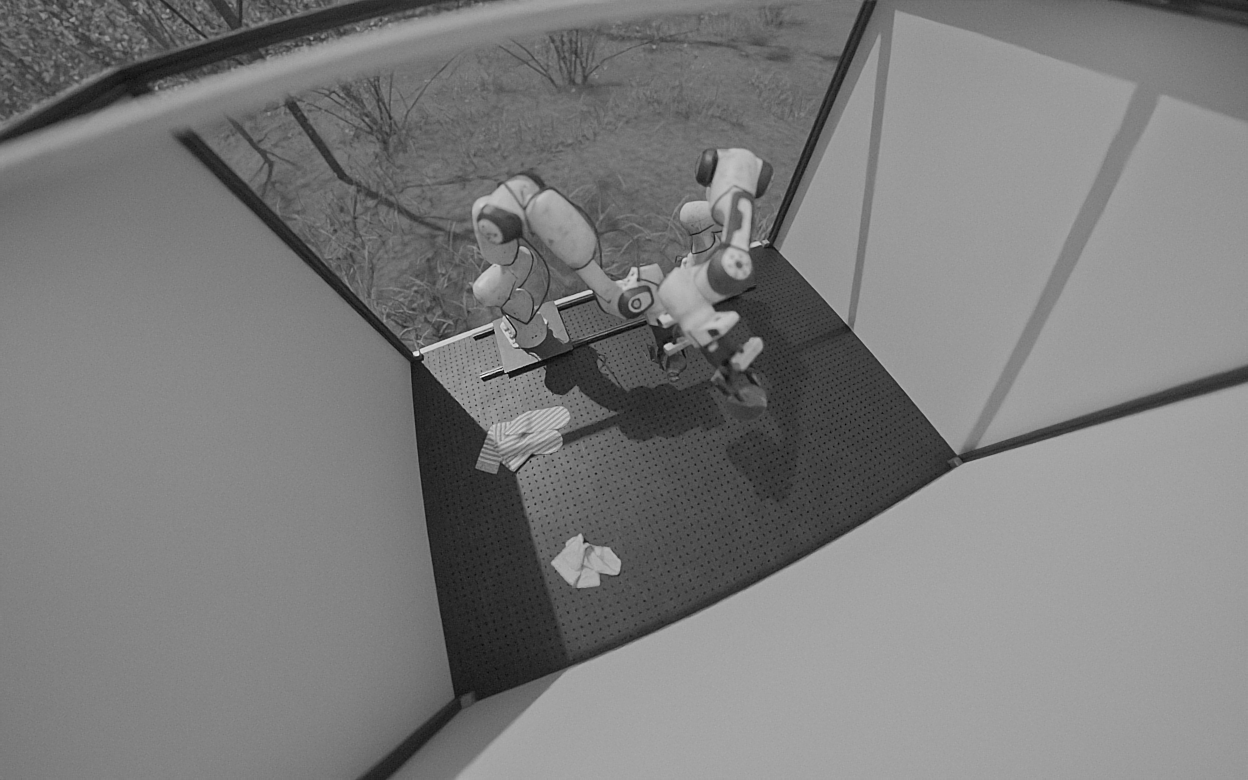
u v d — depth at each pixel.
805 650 0.426
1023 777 0.161
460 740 0.576
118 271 0.401
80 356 0.338
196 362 0.480
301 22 0.492
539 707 0.614
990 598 0.329
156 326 0.433
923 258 0.941
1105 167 0.536
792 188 1.301
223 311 0.556
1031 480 0.574
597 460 1.115
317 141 3.610
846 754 0.236
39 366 0.301
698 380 1.240
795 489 1.025
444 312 2.535
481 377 1.277
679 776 0.292
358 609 0.632
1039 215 0.654
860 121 0.957
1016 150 0.649
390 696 0.612
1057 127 0.576
